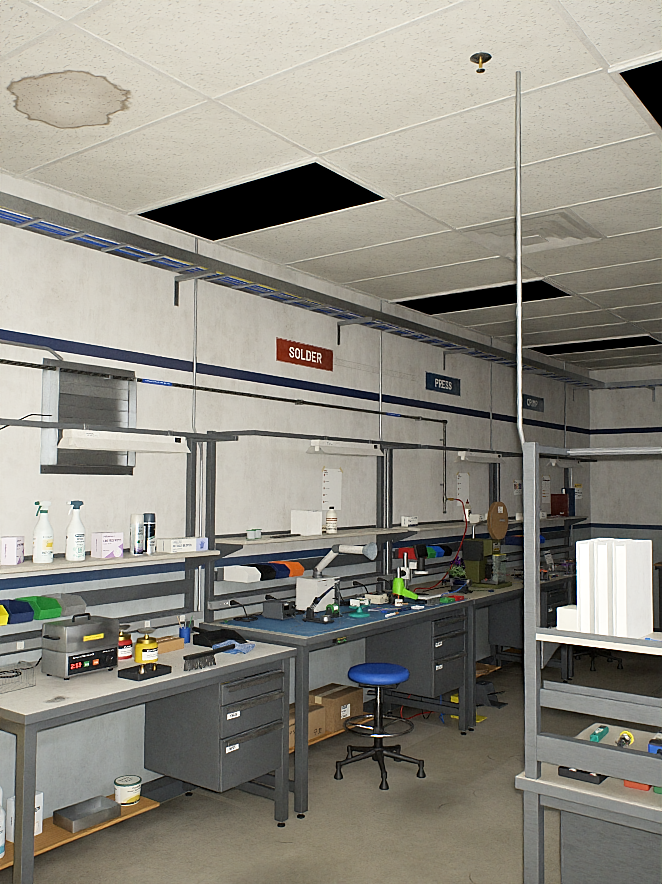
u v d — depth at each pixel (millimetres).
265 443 5021
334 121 3106
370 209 4092
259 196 3895
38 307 3776
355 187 3769
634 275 5331
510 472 7861
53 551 3806
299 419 5293
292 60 2662
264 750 3878
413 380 6453
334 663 5527
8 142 3317
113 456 4082
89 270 4009
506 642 6833
